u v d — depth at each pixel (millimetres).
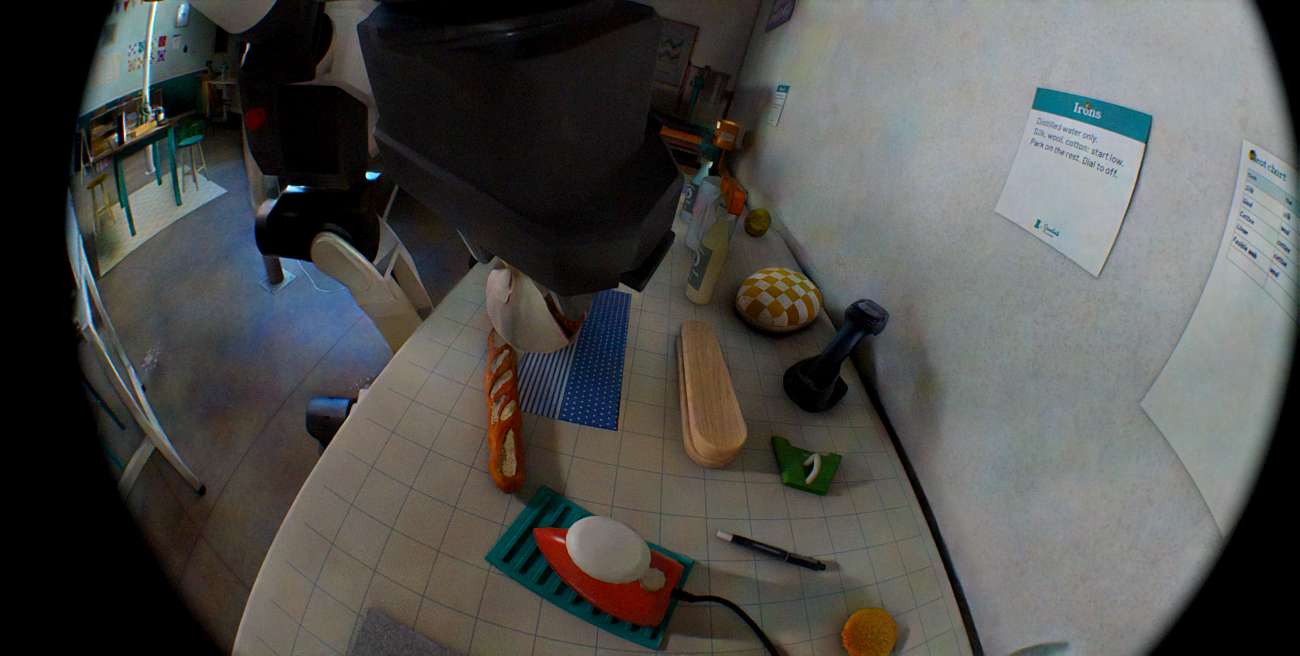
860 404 531
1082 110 245
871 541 297
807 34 1450
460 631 129
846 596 230
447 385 353
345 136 350
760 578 251
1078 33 229
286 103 261
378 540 162
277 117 262
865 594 230
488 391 347
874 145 798
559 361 457
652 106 3287
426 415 305
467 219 91
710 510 319
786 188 1357
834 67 1107
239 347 689
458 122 67
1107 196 212
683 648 174
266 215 348
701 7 2883
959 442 362
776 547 287
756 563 267
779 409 487
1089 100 231
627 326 569
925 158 600
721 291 756
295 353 895
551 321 152
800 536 302
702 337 528
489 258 160
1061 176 287
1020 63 356
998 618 139
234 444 398
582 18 64
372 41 50
